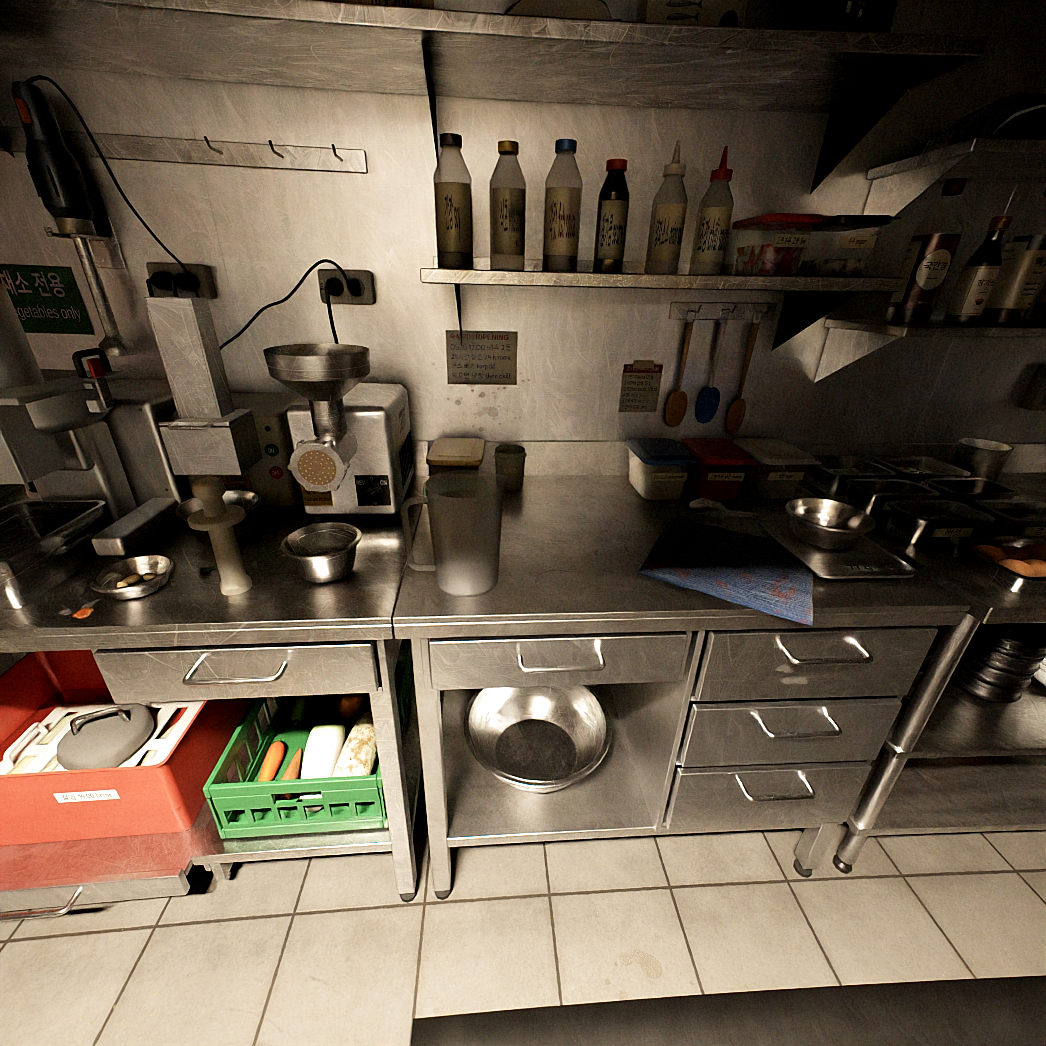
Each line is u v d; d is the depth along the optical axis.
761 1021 1.014
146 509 0.998
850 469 1.371
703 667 0.896
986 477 1.327
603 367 1.287
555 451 1.366
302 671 0.825
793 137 1.102
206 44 0.836
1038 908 1.221
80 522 0.899
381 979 1.059
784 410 1.376
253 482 1.075
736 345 1.289
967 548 0.969
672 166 0.925
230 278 1.142
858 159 1.129
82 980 1.057
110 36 0.827
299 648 0.804
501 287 1.189
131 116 1.010
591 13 0.788
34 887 1.039
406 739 1.335
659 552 1.001
